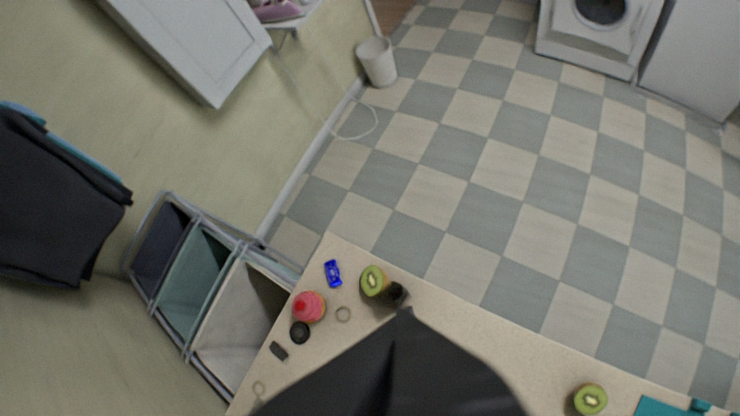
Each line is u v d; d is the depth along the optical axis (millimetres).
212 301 837
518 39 1829
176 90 1017
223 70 1043
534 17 1876
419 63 1990
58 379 391
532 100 1609
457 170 1586
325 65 1690
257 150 1519
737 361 675
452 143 1660
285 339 563
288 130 1656
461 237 1440
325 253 613
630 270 1099
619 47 1238
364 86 2051
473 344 461
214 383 722
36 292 549
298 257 1670
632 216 1183
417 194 1602
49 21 506
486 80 1765
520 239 1343
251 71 1288
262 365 554
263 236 1784
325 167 1862
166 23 771
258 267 863
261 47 1135
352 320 541
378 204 1650
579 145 1414
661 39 1034
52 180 482
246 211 1608
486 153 1571
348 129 1930
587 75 1555
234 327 923
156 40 765
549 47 1602
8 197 393
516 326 450
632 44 1163
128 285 1054
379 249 1546
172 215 1128
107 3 585
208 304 825
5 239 407
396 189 1652
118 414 447
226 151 1352
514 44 1821
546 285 1222
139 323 865
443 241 1460
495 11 2012
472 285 1334
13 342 352
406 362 56
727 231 927
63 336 515
